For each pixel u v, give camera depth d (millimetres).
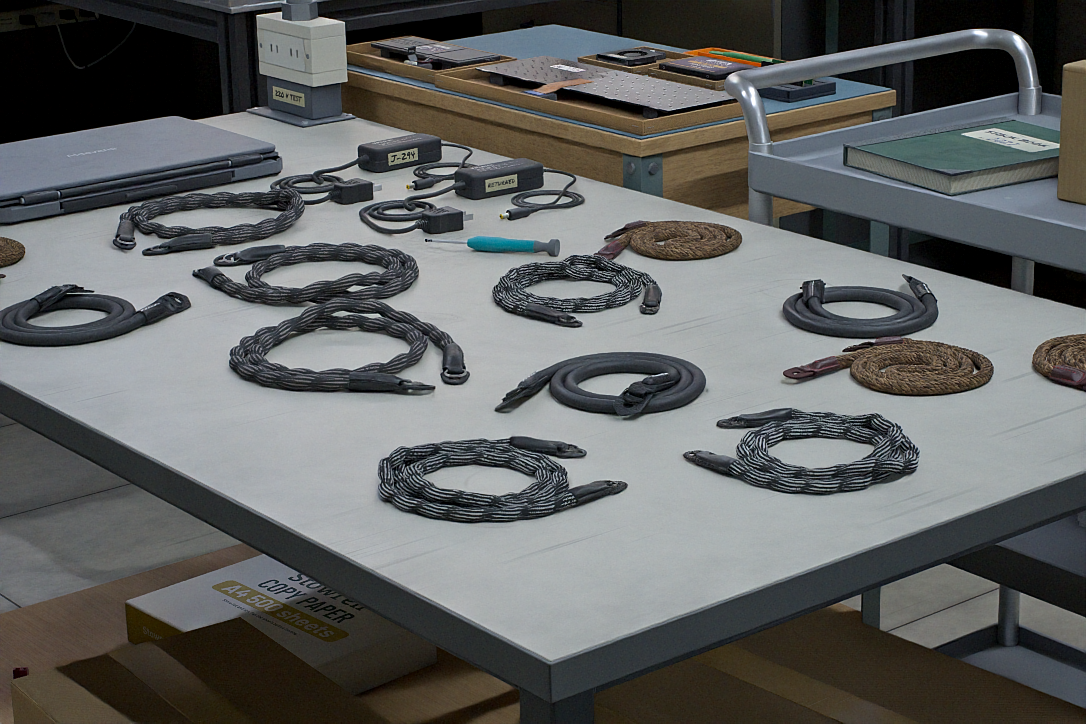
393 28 6051
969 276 4905
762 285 2149
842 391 1858
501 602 1480
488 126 2728
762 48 4416
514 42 3074
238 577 2774
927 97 4683
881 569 1563
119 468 1787
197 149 2593
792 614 1601
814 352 1955
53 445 4029
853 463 1650
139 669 2303
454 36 6204
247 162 2574
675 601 1476
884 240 2787
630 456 1728
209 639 2368
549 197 2482
